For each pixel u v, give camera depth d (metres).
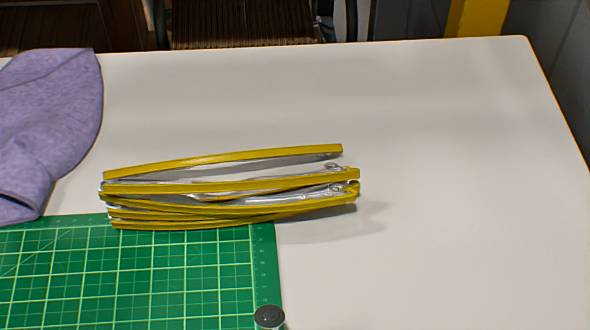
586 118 0.798
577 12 0.802
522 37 0.849
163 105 0.779
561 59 0.850
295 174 0.663
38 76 0.805
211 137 0.748
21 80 0.796
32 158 0.692
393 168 0.720
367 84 0.799
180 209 0.648
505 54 0.830
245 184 0.641
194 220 0.663
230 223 0.665
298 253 0.655
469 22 0.907
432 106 0.776
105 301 0.621
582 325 0.608
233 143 0.742
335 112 0.771
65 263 0.646
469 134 0.749
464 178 0.711
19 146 0.696
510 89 0.792
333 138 0.746
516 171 0.717
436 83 0.799
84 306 0.618
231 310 0.614
